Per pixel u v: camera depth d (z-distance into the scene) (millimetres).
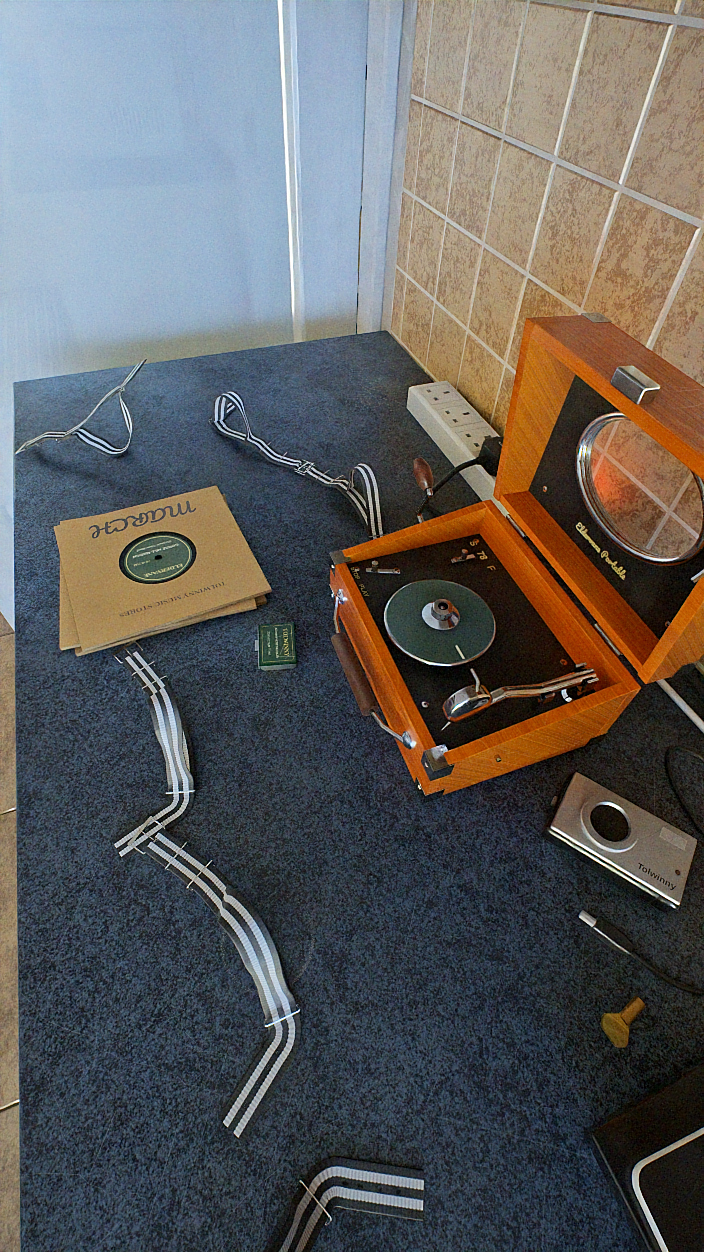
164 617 541
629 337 406
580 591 456
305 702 502
